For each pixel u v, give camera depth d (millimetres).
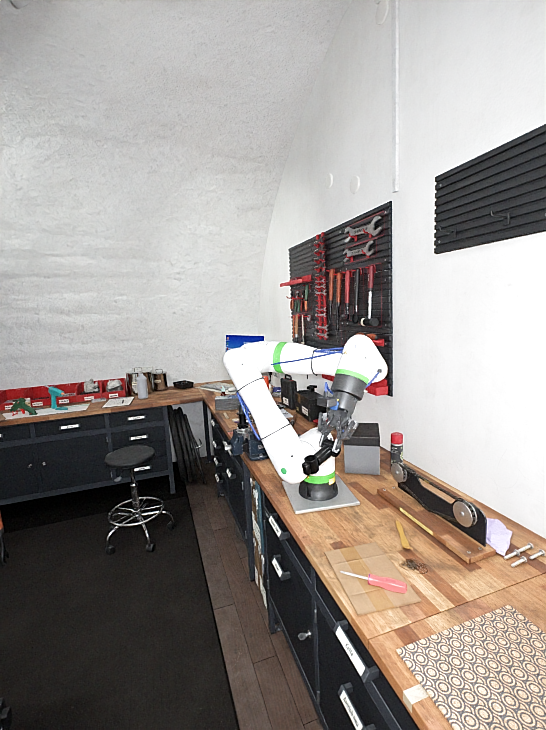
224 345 3913
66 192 2626
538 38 1031
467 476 1423
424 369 1593
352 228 1947
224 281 3555
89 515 2982
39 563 2417
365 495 1433
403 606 901
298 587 1345
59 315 3267
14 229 2733
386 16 1608
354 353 1116
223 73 2122
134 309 3437
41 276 3038
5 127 2185
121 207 2815
